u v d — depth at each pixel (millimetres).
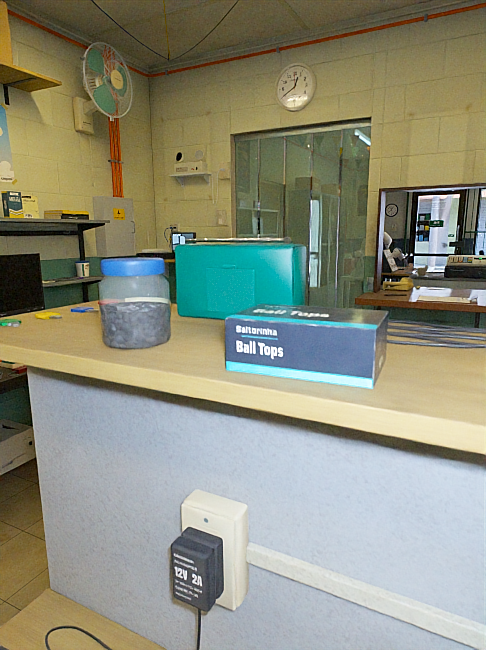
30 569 1857
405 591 444
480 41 2440
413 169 2706
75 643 630
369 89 2738
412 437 285
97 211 3056
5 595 1727
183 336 498
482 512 395
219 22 2502
